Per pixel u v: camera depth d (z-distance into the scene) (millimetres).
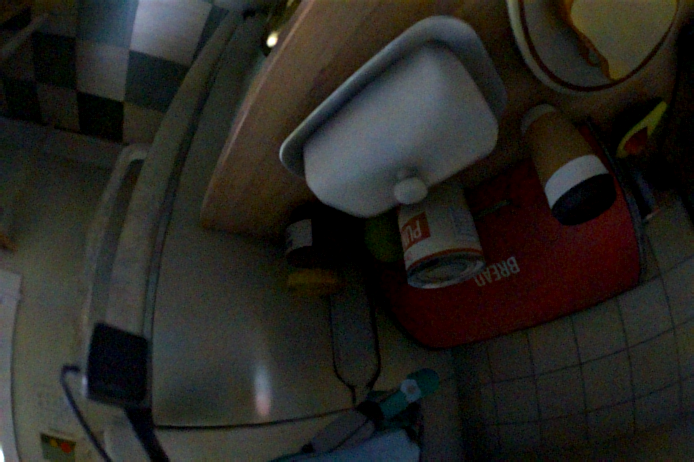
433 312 371
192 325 298
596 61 123
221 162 239
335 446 121
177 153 381
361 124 169
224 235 379
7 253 562
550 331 453
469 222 228
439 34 138
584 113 199
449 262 221
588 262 225
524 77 171
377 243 311
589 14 83
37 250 695
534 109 195
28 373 474
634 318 305
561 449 333
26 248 651
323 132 199
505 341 535
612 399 290
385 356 466
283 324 378
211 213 309
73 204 892
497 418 487
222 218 322
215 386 280
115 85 833
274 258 417
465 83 129
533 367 462
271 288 392
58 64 592
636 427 218
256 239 411
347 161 177
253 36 650
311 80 173
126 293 258
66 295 748
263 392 314
